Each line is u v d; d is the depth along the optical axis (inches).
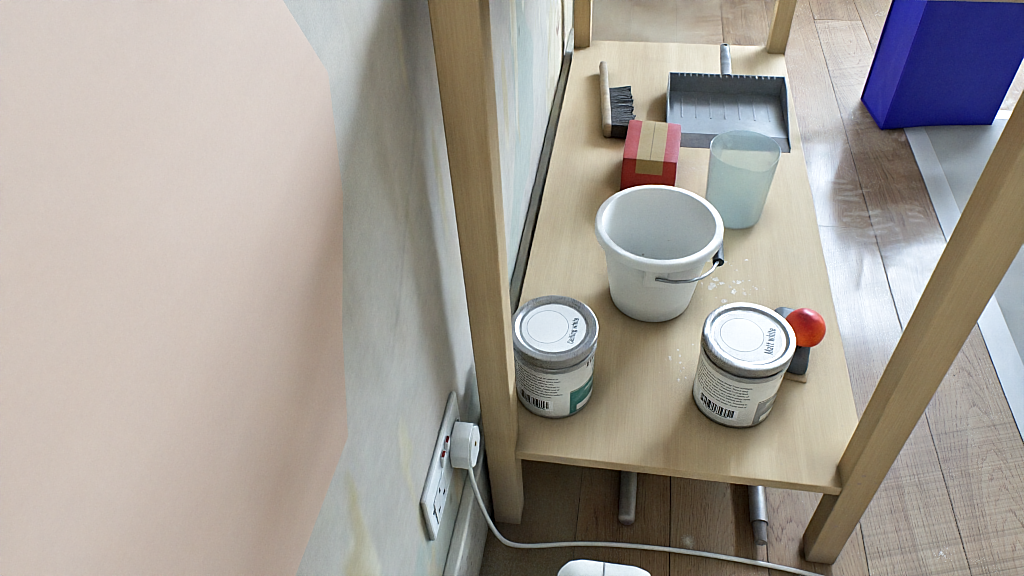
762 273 47.50
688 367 42.26
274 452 16.46
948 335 28.01
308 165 16.99
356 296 20.82
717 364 36.58
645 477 46.19
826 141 71.40
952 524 43.14
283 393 16.67
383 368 23.79
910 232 61.50
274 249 15.68
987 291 26.23
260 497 15.97
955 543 42.32
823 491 36.89
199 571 13.77
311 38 16.64
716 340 36.94
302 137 16.57
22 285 9.16
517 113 46.55
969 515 43.50
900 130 72.19
